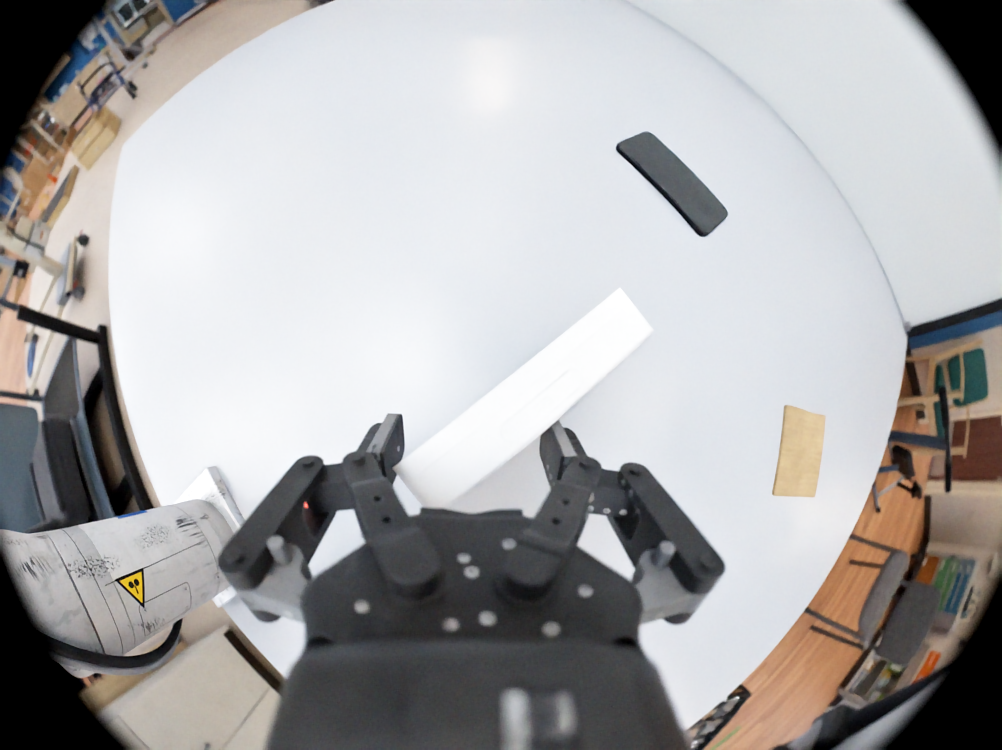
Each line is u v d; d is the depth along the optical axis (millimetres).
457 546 76
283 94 292
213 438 222
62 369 534
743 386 282
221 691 394
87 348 760
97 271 824
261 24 1282
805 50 237
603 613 56
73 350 568
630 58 368
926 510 1167
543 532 75
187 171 260
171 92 1081
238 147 272
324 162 276
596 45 366
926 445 412
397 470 127
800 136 408
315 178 272
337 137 283
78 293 735
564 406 138
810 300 318
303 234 261
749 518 260
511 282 272
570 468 112
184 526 148
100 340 739
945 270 212
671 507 89
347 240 264
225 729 271
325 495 99
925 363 1118
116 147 949
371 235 267
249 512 216
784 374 292
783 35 250
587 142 311
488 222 280
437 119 298
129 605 60
